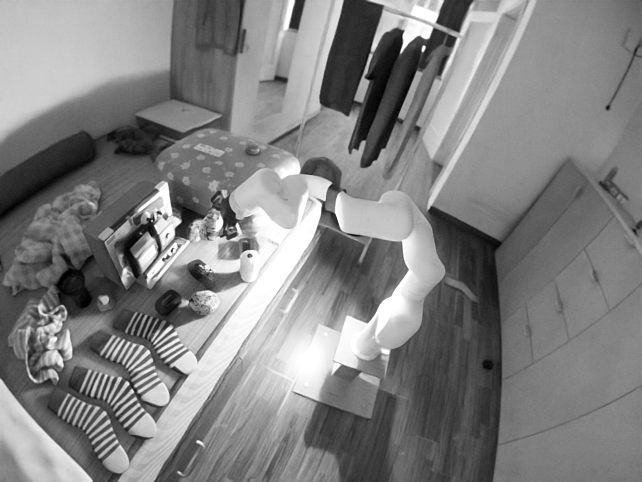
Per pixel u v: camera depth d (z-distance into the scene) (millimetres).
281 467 952
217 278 925
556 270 1333
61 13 698
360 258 1837
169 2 1272
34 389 485
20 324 544
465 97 2761
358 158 2896
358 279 1754
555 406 897
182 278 887
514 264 1842
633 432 446
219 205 752
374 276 1803
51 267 683
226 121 1805
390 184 2679
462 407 1295
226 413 1053
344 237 1987
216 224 773
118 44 1159
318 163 1641
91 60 1060
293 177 668
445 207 2415
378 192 2516
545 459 767
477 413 1282
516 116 1691
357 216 619
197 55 1530
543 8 1103
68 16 748
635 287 722
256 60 1679
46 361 519
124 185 1112
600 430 595
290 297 1462
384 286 1765
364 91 4087
